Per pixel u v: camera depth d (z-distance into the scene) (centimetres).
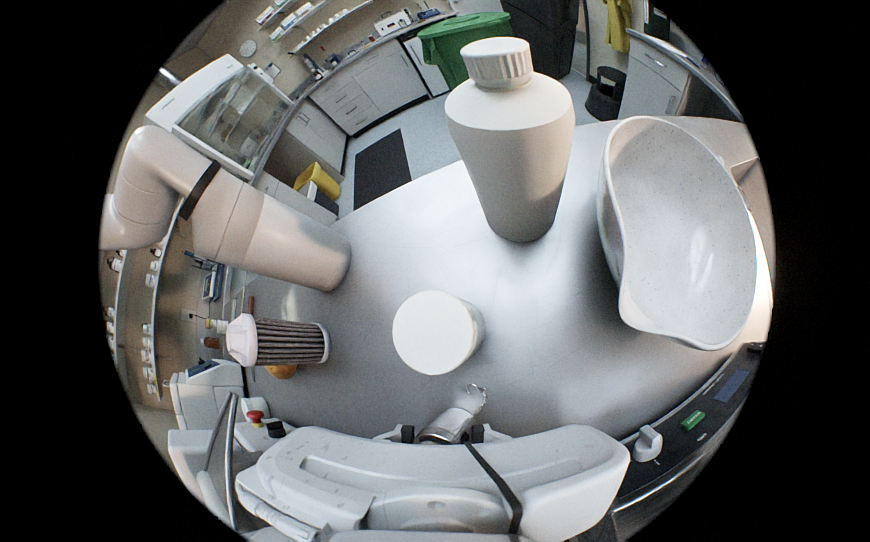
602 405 11.6
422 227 24.1
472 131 8.3
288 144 127.6
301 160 148.8
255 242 14.7
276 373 21.5
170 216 7.2
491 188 12.1
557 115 6.5
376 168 171.4
